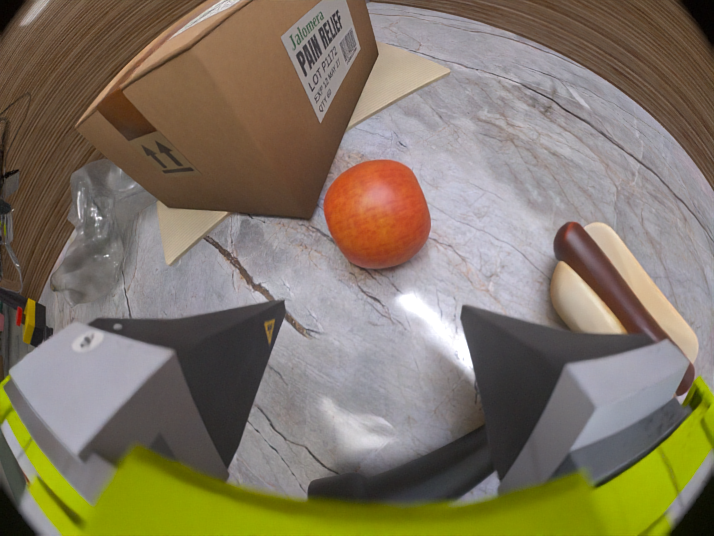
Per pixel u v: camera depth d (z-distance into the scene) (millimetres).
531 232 168
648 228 139
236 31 98
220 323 63
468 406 139
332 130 216
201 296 215
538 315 148
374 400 154
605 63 185
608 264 107
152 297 232
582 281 106
